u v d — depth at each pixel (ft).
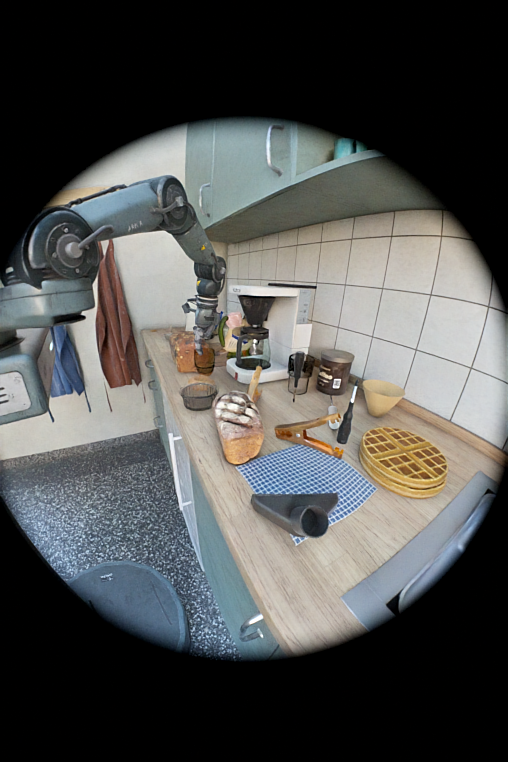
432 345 1.922
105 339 4.748
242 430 1.376
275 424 1.953
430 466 1.346
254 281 4.453
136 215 0.999
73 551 3.455
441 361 1.875
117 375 5.034
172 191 1.157
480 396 1.623
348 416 1.644
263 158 1.901
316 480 1.402
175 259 4.901
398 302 2.132
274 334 2.923
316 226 2.847
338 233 2.578
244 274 4.756
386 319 2.280
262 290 2.227
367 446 1.521
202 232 1.578
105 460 5.546
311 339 3.327
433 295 1.836
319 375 2.521
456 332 1.722
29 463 5.058
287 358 2.761
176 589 3.156
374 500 1.272
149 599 2.394
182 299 5.308
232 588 1.637
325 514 0.948
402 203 1.709
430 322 1.901
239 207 2.447
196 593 3.129
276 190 1.851
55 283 0.723
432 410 2.007
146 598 2.399
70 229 0.698
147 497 4.671
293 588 0.866
